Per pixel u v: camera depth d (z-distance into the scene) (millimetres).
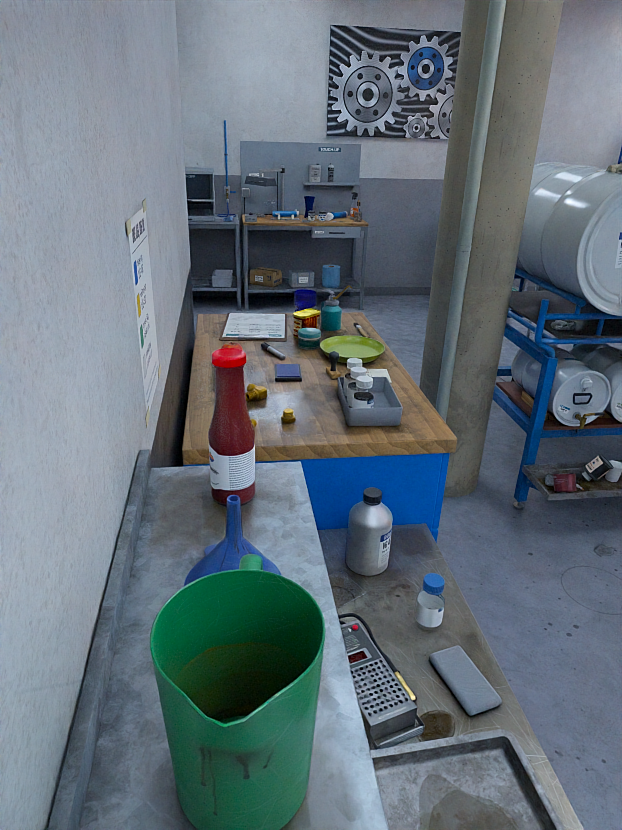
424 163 6418
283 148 6151
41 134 431
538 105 2413
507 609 2450
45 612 403
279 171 6243
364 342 1956
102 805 425
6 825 325
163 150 1344
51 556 421
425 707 996
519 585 2582
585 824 1695
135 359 833
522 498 3077
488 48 2266
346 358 1792
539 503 3159
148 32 1129
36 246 411
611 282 2561
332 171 6222
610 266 2528
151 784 439
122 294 746
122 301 745
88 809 422
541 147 6512
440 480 1456
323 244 6649
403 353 5213
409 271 6920
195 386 1630
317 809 427
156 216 1157
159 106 1288
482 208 2549
